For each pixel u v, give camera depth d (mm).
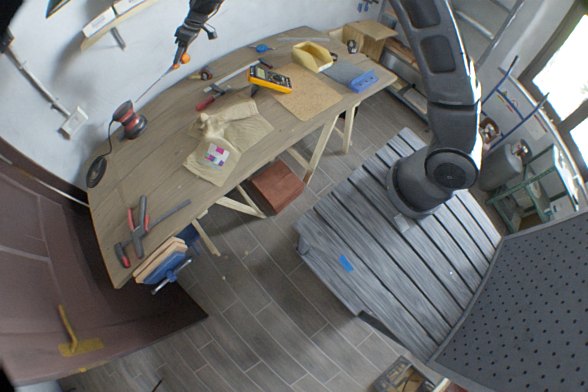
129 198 584
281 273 1287
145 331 565
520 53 681
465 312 455
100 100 542
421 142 656
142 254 511
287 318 1190
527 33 495
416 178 459
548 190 1004
